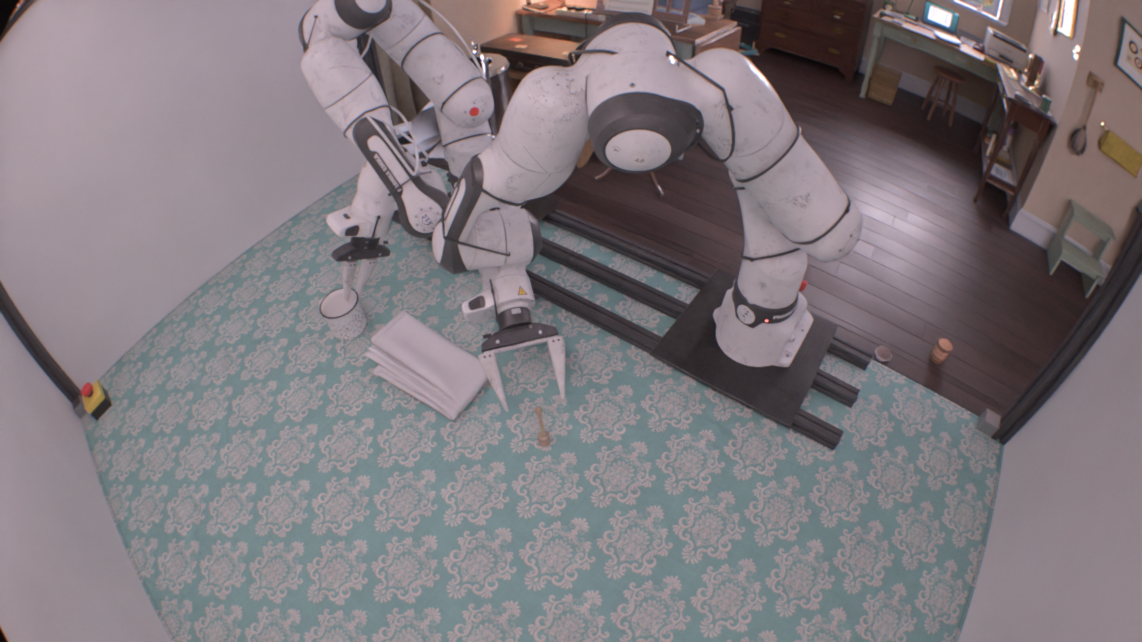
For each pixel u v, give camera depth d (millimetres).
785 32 3982
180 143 975
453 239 772
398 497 820
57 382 828
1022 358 1851
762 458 855
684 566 737
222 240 1210
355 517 792
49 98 578
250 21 969
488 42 2683
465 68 938
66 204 746
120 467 817
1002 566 593
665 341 988
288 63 1131
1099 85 1506
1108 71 1439
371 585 715
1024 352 1874
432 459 869
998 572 596
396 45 857
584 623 683
